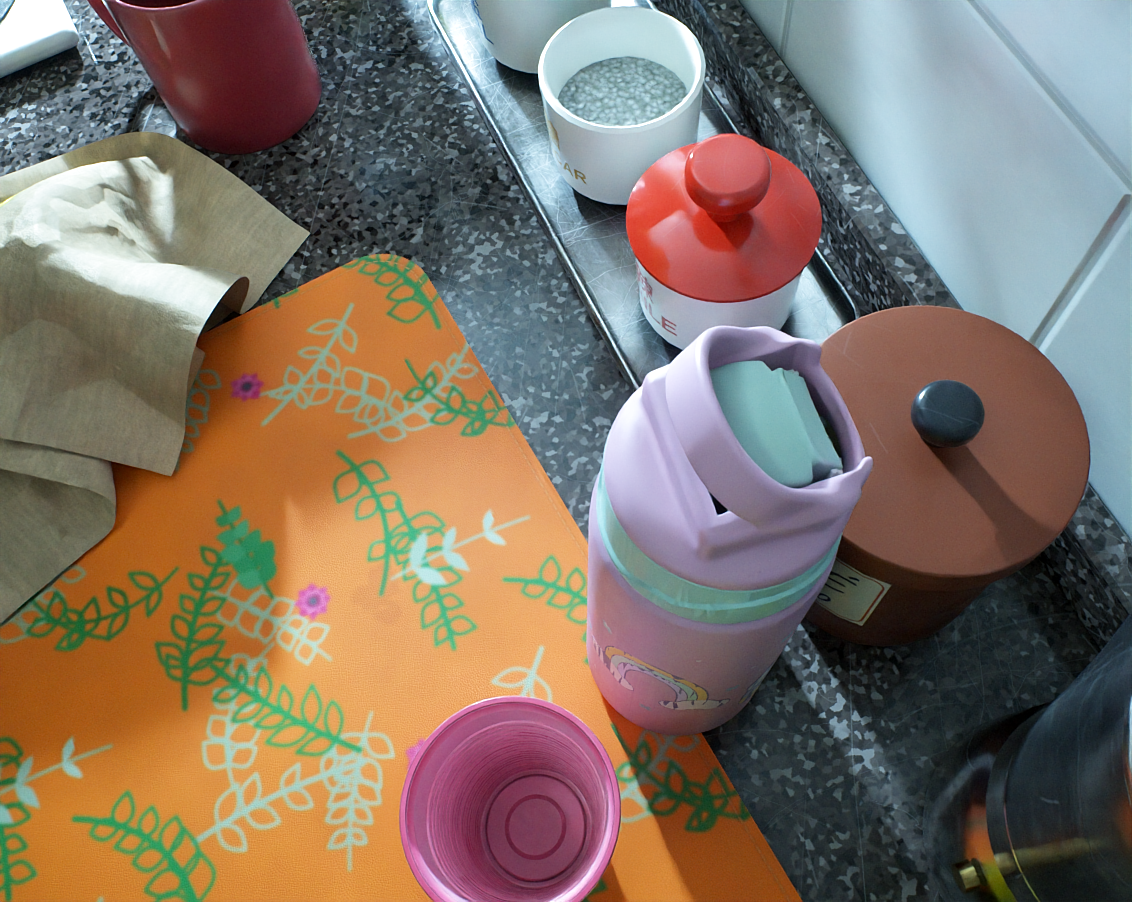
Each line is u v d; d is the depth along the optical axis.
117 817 0.415
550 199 0.525
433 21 0.567
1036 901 0.311
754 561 0.257
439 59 0.571
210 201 0.517
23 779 0.423
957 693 0.419
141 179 0.522
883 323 0.361
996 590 0.435
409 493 0.465
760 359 0.267
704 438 0.238
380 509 0.462
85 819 0.415
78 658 0.442
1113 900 0.251
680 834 0.401
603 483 0.275
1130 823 0.226
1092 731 0.251
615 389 0.483
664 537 0.260
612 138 0.464
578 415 0.479
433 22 0.568
